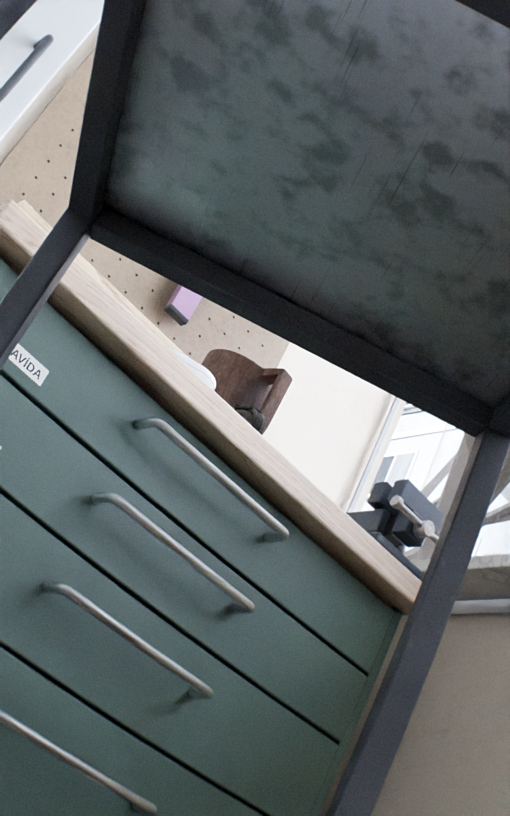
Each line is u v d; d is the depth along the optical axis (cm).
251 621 122.0
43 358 111.5
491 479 91.3
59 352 112.9
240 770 116.2
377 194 81.3
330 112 76.9
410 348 94.2
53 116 177.2
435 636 82.7
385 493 141.2
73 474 110.9
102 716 106.6
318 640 128.0
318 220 86.5
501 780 122.0
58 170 175.7
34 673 102.7
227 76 78.4
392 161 78.0
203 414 120.1
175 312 181.6
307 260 90.9
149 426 115.4
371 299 91.3
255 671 120.8
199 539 120.0
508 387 92.5
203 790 112.3
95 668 107.3
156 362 117.2
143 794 107.3
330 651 128.9
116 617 110.4
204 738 114.1
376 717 78.3
